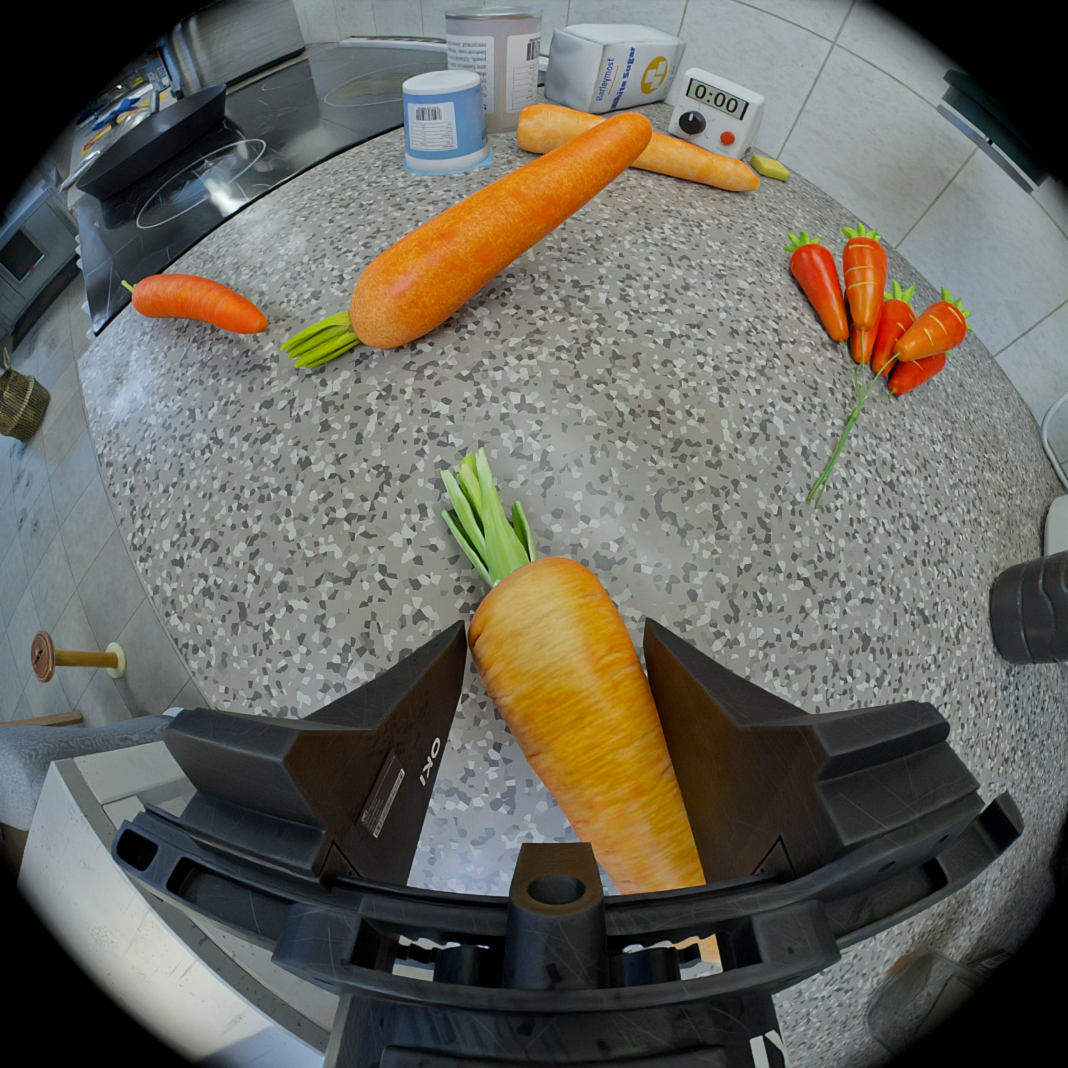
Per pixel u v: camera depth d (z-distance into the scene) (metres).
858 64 0.133
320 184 0.217
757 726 0.060
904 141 0.164
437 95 0.163
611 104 0.255
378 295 0.144
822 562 0.167
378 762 0.069
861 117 0.175
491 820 0.134
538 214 0.139
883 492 0.180
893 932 0.117
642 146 0.132
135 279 0.192
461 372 0.178
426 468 0.165
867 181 0.224
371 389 0.173
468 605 0.154
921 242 0.227
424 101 0.166
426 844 0.130
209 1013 0.068
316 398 0.171
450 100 0.169
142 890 0.086
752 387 0.187
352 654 0.146
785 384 0.190
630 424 0.176
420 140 0.196
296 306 0.184
